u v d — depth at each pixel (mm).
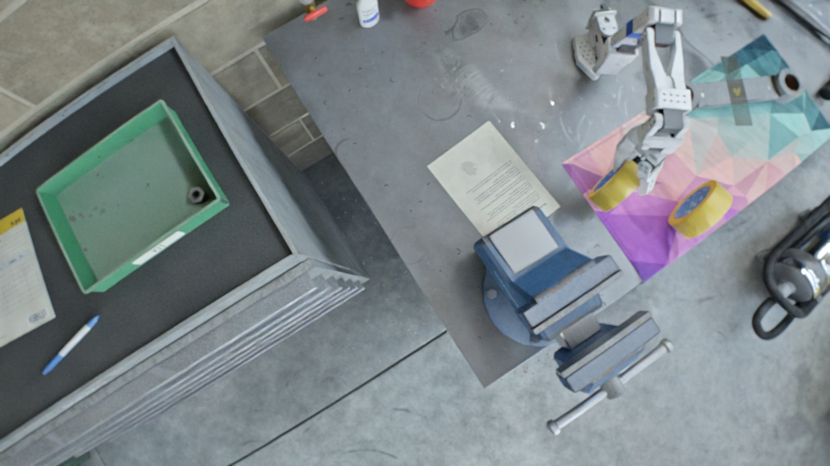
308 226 954
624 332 581
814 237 1464
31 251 692
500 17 864
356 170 818
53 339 671
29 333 672
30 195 707
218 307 688
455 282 787
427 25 861
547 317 587
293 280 740
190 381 947
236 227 698
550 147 823
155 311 678
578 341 656
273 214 684
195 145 718
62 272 687
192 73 721
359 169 818
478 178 814
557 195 810
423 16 864
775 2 874
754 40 858
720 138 824
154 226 696
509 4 868
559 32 859
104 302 680
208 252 692
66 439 698
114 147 704
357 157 822
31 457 692
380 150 824
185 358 721
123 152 715
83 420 704
